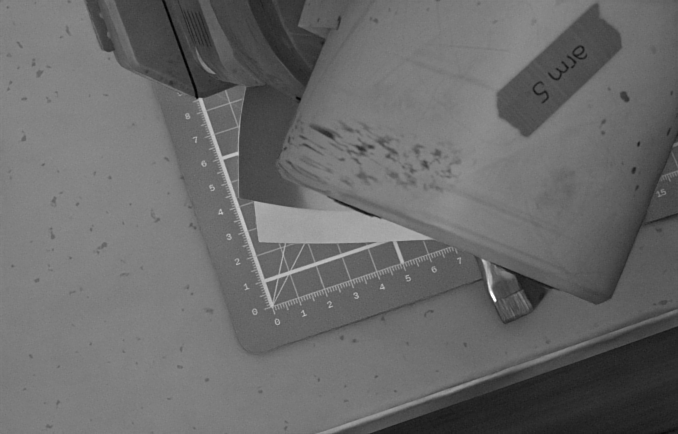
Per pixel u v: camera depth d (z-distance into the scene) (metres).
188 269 0.654
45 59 0.678
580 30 0.290
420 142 0.292
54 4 0.685
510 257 0.292
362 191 0.294
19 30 0.682
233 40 0.424
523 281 0.654
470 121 0.290
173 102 0.671
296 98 0.420
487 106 0.290
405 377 0.643
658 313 0.652
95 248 0.656
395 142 0.293
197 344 0.646
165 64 0.481
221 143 0.666
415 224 0.292
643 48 0.295
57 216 0.660
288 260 0.653
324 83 0.308
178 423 0.637
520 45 0.290
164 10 0.479
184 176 0.662
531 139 0.291
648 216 0.659
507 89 0.290
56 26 0.682
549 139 0.291
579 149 0.293
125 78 0.676
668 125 0.307
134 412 0.638
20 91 0.675
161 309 0.650
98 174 0.665
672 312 0.653
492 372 0.646
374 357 0.645
